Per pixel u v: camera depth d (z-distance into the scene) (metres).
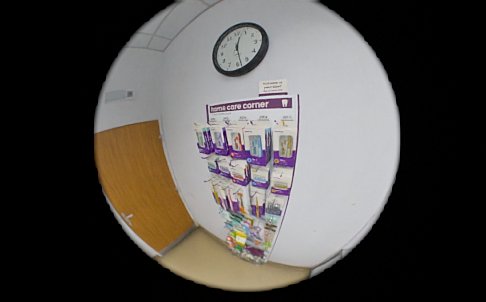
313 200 0.393
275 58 0.338
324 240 0.384
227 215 0.547
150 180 0.825
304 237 0.456
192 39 0.510
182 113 0.708
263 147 0.285
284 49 0.310
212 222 1.008
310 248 0.448
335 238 0.341
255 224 0.447
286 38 0.289
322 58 0.256
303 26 0.236
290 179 0.289
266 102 0.337
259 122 0.286
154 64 0.725
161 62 0.794
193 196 1.012
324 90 0.290
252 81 0.409
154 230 0.688
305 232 0.445
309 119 0.342
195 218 1.345
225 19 0.365
